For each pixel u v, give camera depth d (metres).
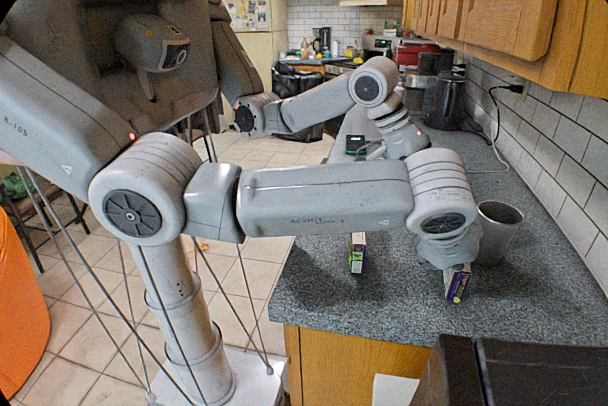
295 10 3.929
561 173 0.722
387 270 0.595
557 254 0.622
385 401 0.452
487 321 0.486
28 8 0.257
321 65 3.685
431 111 1.346
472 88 1.538
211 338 0.870
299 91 3.524
